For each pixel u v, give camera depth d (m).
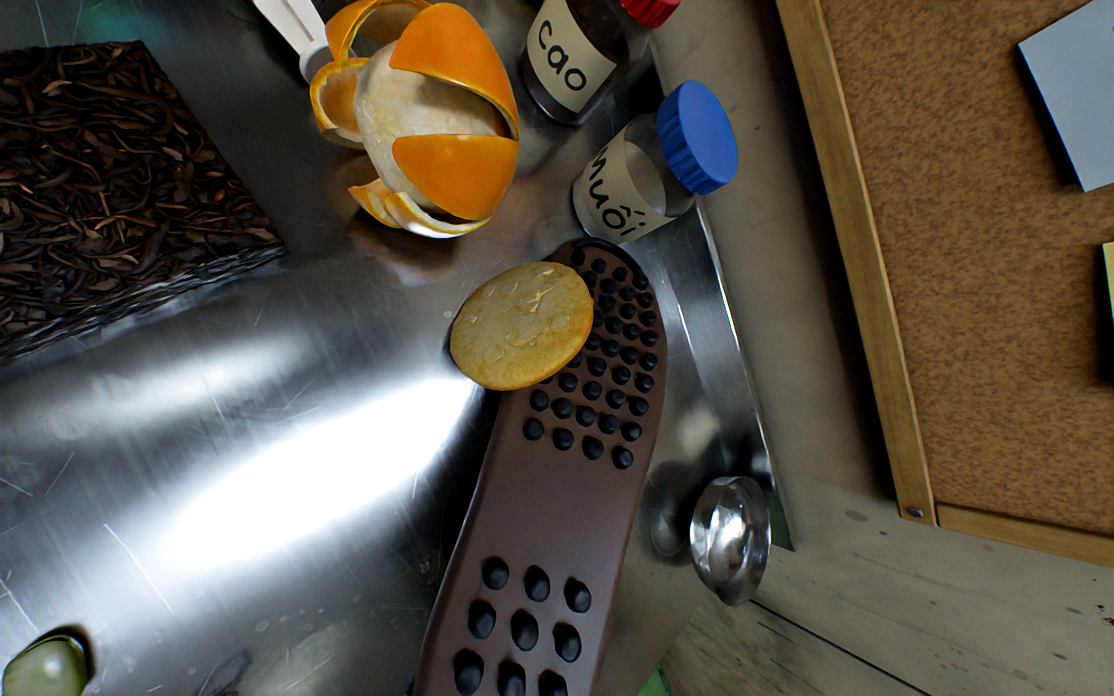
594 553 0.134
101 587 0.108
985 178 0.155
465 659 0.107
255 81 0.148
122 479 0.113
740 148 0.245
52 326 0.100
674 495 0.290
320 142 0.161
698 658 0.547
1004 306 0.164
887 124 0.174
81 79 0.103
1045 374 0.160
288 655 0.135
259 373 0.140
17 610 0.096
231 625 0.126
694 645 0.543
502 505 0.134
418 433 0.175
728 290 0.291
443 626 0.111
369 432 0.162
